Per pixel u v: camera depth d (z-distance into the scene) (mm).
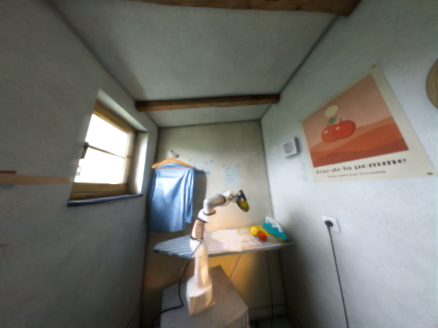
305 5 496
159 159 1239
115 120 823
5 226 323
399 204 413
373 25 471
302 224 848
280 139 1094
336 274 624
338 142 604
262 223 1194
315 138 734
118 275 716
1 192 234
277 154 1145
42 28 401
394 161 422
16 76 345
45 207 402
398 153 413
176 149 1288
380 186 459
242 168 1319
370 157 485
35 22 385
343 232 588
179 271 1015
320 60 695
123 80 736
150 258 1015
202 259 568
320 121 700
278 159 1130
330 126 643
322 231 698
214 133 1390
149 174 1105
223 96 1013
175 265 1022
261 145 1422
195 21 530
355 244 540
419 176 373
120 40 551
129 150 964
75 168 494
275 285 1070
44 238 399
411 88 386
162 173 1132
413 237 386
